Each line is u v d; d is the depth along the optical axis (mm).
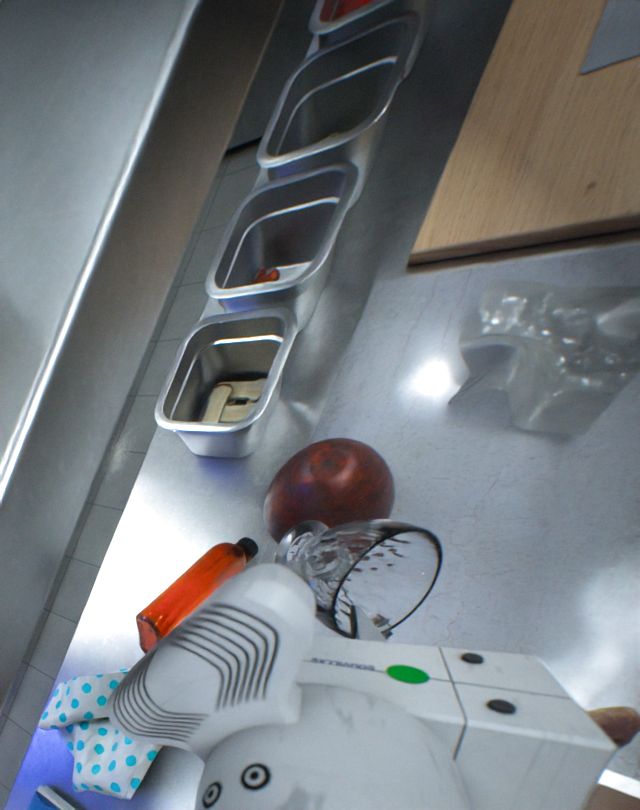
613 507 344
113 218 79
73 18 101
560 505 362
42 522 92
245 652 102
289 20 1336
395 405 452
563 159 400
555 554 358
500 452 393
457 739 114
